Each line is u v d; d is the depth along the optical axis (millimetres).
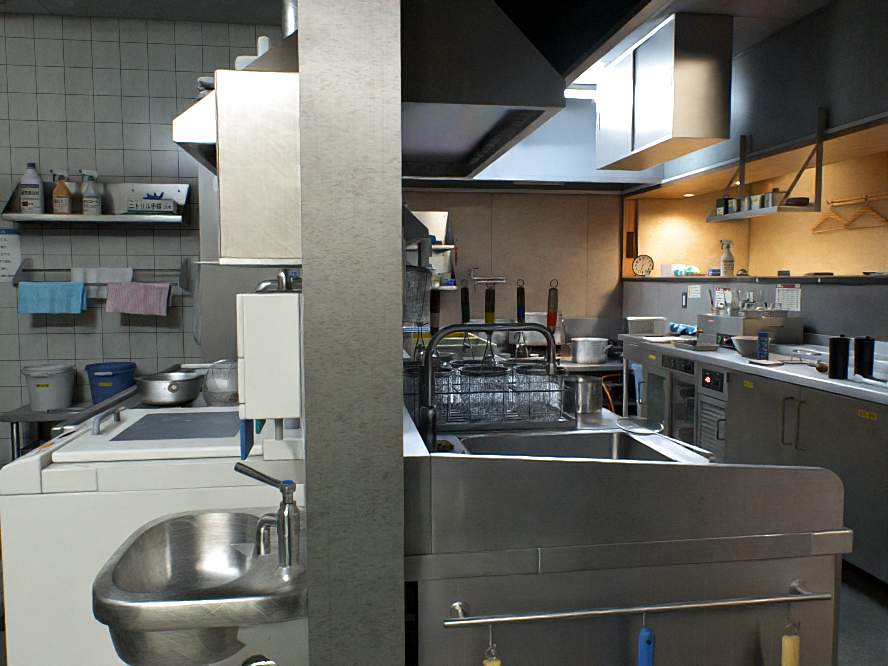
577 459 1109
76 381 4185
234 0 3820
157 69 4126
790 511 1159
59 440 1501
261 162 987
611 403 5929
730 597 1166
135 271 4100
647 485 1120
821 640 1196
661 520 1128
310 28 899
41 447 1445
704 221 6800
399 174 928
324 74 906
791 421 3132
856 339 2986
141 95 4124
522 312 2273
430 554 1079
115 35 4081
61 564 1366
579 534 1110
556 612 1084
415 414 2059
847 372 2932
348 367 937
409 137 1477
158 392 2300
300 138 907
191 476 1389
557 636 1127
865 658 2304
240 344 1010
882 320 3532
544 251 6657
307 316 924
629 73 4644
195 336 4206
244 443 1027
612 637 1141
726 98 4081
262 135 984
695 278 5362
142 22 4097
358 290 931
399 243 935
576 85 5467
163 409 1837
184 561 1309
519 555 1098
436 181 6463
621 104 4783
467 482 1078
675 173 5693
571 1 2853
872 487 2657
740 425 3535
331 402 937
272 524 1061
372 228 928
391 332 942
